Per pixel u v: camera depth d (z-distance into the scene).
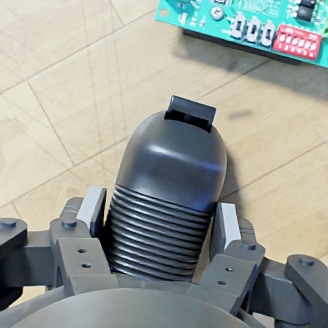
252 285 0.198
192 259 0.246
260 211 0.285
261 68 0.285
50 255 0.212
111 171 0.283
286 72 0.285
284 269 0.216
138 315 0.119
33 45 0.283
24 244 0.210
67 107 0.283
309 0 0.263
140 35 0.284
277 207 0.285
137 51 0.284
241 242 0.216
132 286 0.184
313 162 0.285
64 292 0.177
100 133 0.283
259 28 0.266
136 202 0.245
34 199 0.283
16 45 0.283
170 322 0.118
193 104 0.254
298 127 0.285
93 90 0.283
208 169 0.243
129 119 0.284
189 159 0.241
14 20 0.283
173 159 0.241
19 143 0.283
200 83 0.284
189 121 0.260
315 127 0.285
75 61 0.283
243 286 0.179
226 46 0.285
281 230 0.285
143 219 0.242
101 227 0.256
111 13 0.284
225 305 0.163
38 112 0.283
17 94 0.283
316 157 0.285
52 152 0.283
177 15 0.266
